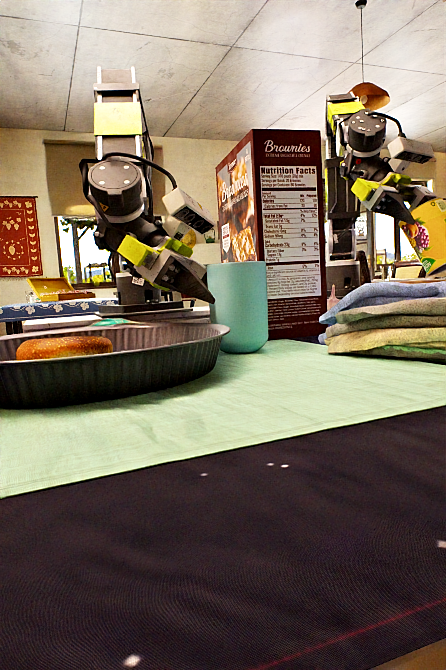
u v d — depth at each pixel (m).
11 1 3.171
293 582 0.127
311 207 0.644
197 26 3.616
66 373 0.329
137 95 0.740
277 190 0.629
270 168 0.624
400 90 5.126
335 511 0.164
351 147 0.814
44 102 4.862
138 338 0.584
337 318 0.478
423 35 3.966
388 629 0.108
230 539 0.150
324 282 0.659
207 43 3.879
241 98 5.076
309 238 0.647
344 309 0.518
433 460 0.203
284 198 0.632
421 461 0.203
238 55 4.116
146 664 0.102
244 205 0.670
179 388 0.375
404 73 4.696
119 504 0.180
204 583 0.129
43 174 5.715
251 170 0.629
